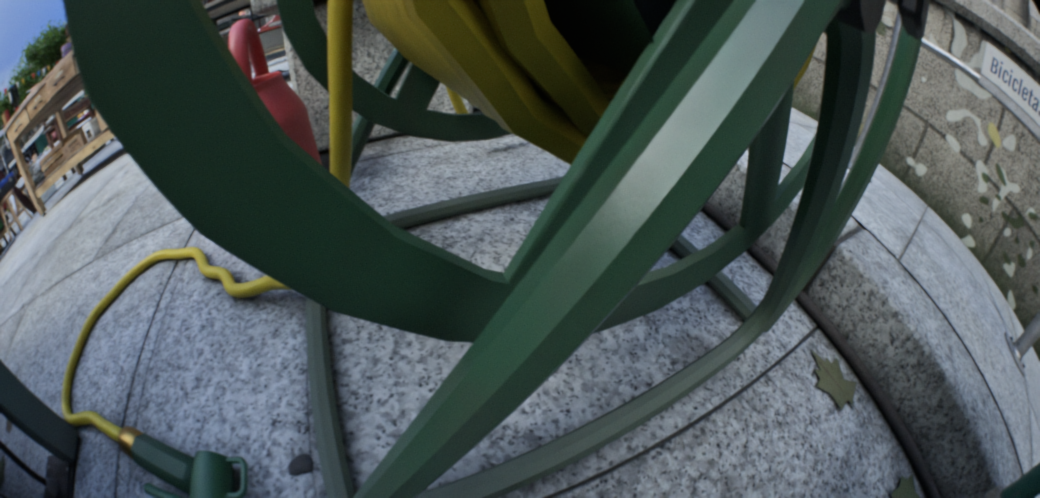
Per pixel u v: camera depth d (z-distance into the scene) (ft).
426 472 0.329
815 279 1.057
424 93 0.921
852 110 0.244
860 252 0.876
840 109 0.259
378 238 0.250
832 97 0.260
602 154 0.292
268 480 0.608
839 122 0.275
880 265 0.831
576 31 0.330
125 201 1.739
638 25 0.229
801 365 0.901
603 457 0.734
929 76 1.261
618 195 0.199
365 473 0.672
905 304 0.676
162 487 0.479
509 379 0.253
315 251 0.225
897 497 0.446
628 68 0.354
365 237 0.243
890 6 1.279
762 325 0.852
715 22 0.227
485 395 0.265
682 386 0.797
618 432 0.720
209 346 0.860
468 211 1.412
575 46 0.389
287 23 0.582
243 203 0.173
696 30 0.228
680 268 0.539
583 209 0.224
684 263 0.546
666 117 0.180
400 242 0.263
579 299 0.219
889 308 0.713
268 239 0.198
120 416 0.566
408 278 0.288
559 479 0.696
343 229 0.229
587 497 0.663
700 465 0.701
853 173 0.565
